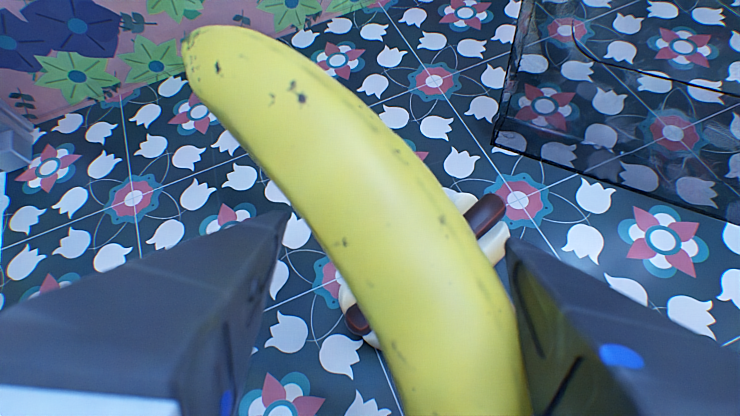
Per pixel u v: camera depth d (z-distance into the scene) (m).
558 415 0.072
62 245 0.379
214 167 0.406
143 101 0.462
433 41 0.464
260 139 0.099
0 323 0.051
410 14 0.490
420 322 0.088
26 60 0.404
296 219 0.369
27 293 0.359
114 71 0.447
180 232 0.374
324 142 0.093
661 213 0.339
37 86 0.428
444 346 0.086
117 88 0.463
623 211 0.343
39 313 0.054
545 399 0.076
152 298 0.060
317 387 0.299
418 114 0.414
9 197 0.413
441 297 0.087
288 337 0.319
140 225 0.382
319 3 0.478
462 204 0.312
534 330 0.086
